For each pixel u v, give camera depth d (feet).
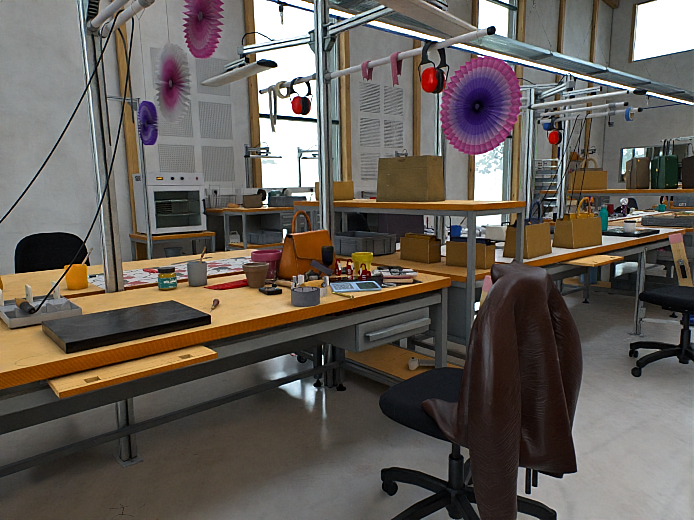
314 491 6.527
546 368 4.626
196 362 4.652
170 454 7.513
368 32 29.076
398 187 8.946
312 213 24.448
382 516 6.020
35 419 6.401
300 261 7.330
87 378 4.221
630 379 10.041
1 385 3.974
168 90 4.912
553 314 5.157
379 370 9.429
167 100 4.960
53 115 19.376
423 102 32.672
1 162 18.487
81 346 4.432
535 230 9.420
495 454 4.269
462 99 6.840
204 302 6.205
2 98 18.337
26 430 8.406
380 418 8.503
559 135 13.049
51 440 8.045
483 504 4.488
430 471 6.930
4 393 6.160
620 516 5.996
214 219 23.403
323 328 6.089
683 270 12.033
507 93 6.380
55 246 10.460
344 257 9.871
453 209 7.619
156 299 6.428
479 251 8.209
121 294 6.778
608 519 5.943
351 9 19.158
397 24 20.277
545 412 4.632
